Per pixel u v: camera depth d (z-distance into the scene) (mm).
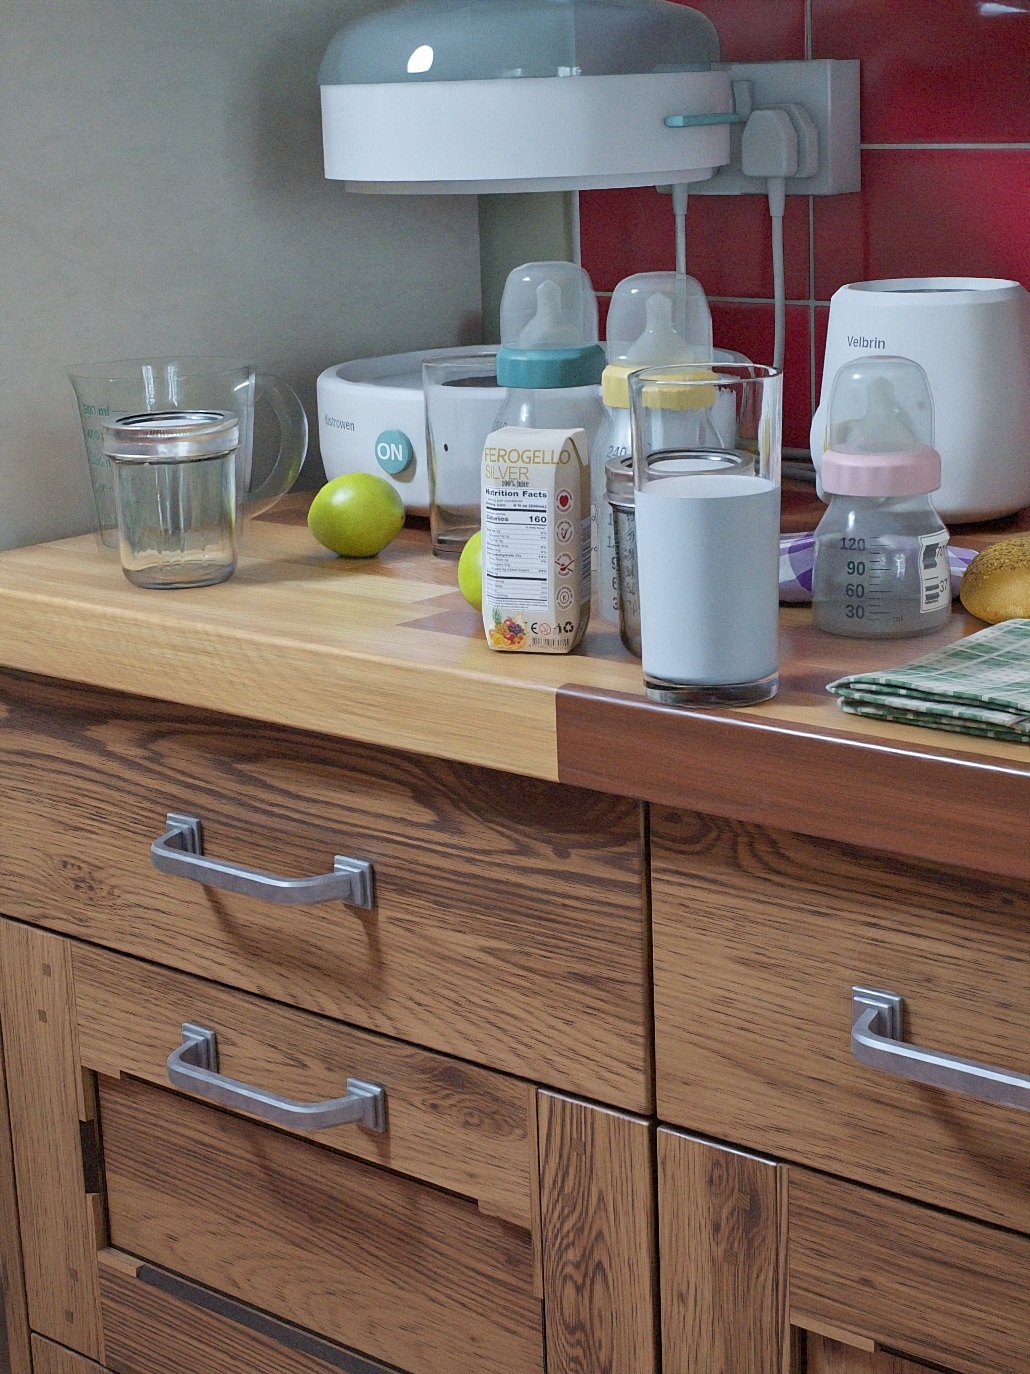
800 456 1709
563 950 1178
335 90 1478
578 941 1170
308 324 1703
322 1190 1346
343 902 1270
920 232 1634
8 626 1376
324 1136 1322
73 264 1550
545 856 1174
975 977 1025
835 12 1643
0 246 1508
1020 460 1427
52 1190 1503
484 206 1889
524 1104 1216
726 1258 1147
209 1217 1419
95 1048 1444
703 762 1065
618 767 1098
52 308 1543
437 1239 1292
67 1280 1511
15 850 1458
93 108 1546
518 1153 1226
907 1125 1063
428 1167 1272
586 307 1834
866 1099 1075
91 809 1401
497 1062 1223
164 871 1308
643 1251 1182
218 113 1620
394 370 1651
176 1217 1440
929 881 1030
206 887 1346
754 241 1723
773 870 1084
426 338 1789
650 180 1459
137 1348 1477
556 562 1159
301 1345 1374
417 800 1224
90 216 1555
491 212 1886
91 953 1428
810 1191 1106
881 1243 1085
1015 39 1560
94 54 1541
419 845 1229
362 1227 1330
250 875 1263
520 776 1174
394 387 1601
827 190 1631
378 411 1478
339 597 1320
